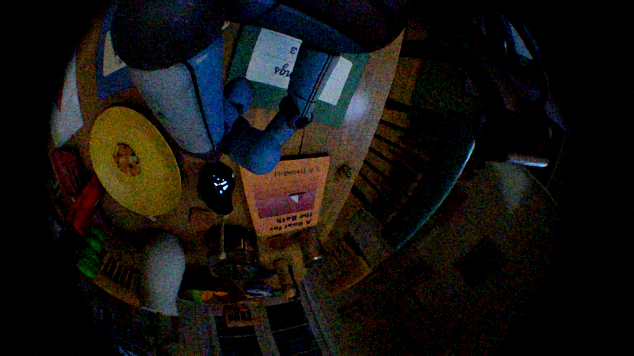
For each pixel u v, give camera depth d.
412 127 1.398
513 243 0.394
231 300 0.443
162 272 0.166
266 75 0.161
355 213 1.972
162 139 0.139
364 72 0.201
